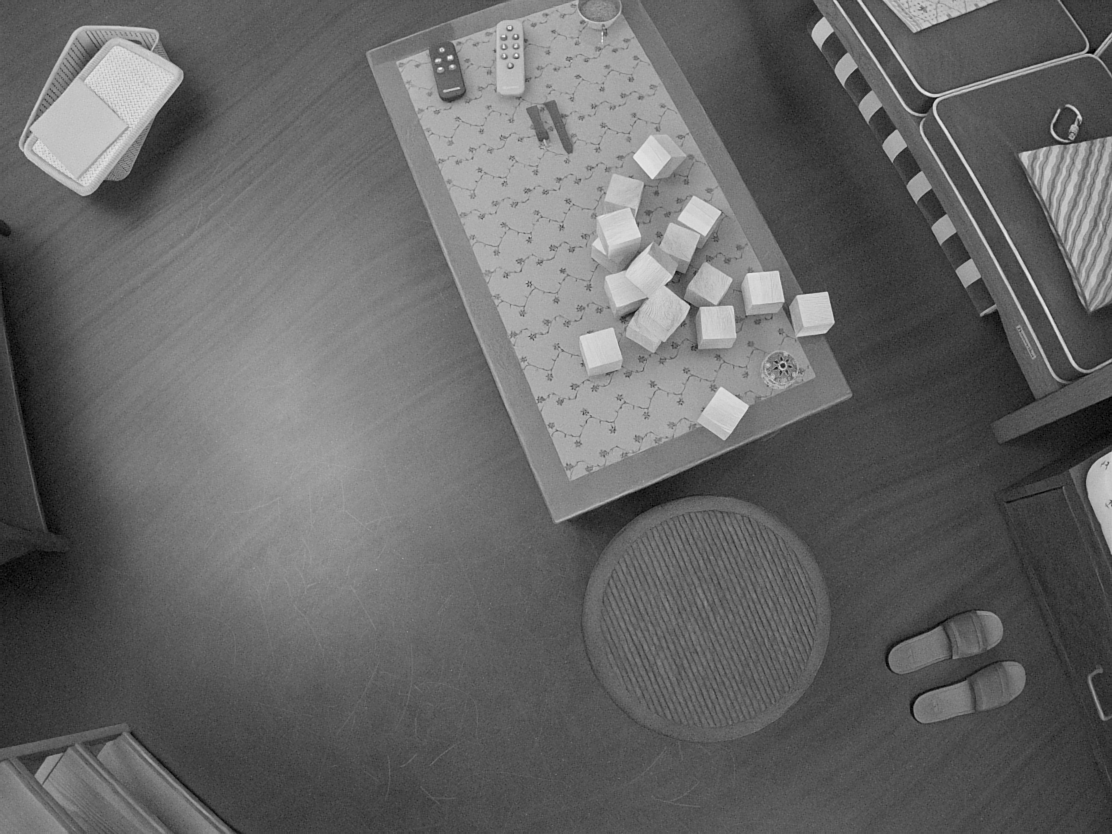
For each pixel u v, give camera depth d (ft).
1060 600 4.879
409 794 5.096
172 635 5.337
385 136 6.201
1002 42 4.974
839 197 6.054
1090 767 5.030
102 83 5.854
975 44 4.959
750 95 6.265
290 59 6.398
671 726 3.974
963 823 4.978
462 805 5.080
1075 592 4.674
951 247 5.657
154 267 5.977
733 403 4.043
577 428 4.207
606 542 5.483
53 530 5.505
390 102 4.664
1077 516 4.430
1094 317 4.497
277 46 6.435
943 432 5.630
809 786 5.080
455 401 5.711
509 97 4.614
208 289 5.926
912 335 5.798
